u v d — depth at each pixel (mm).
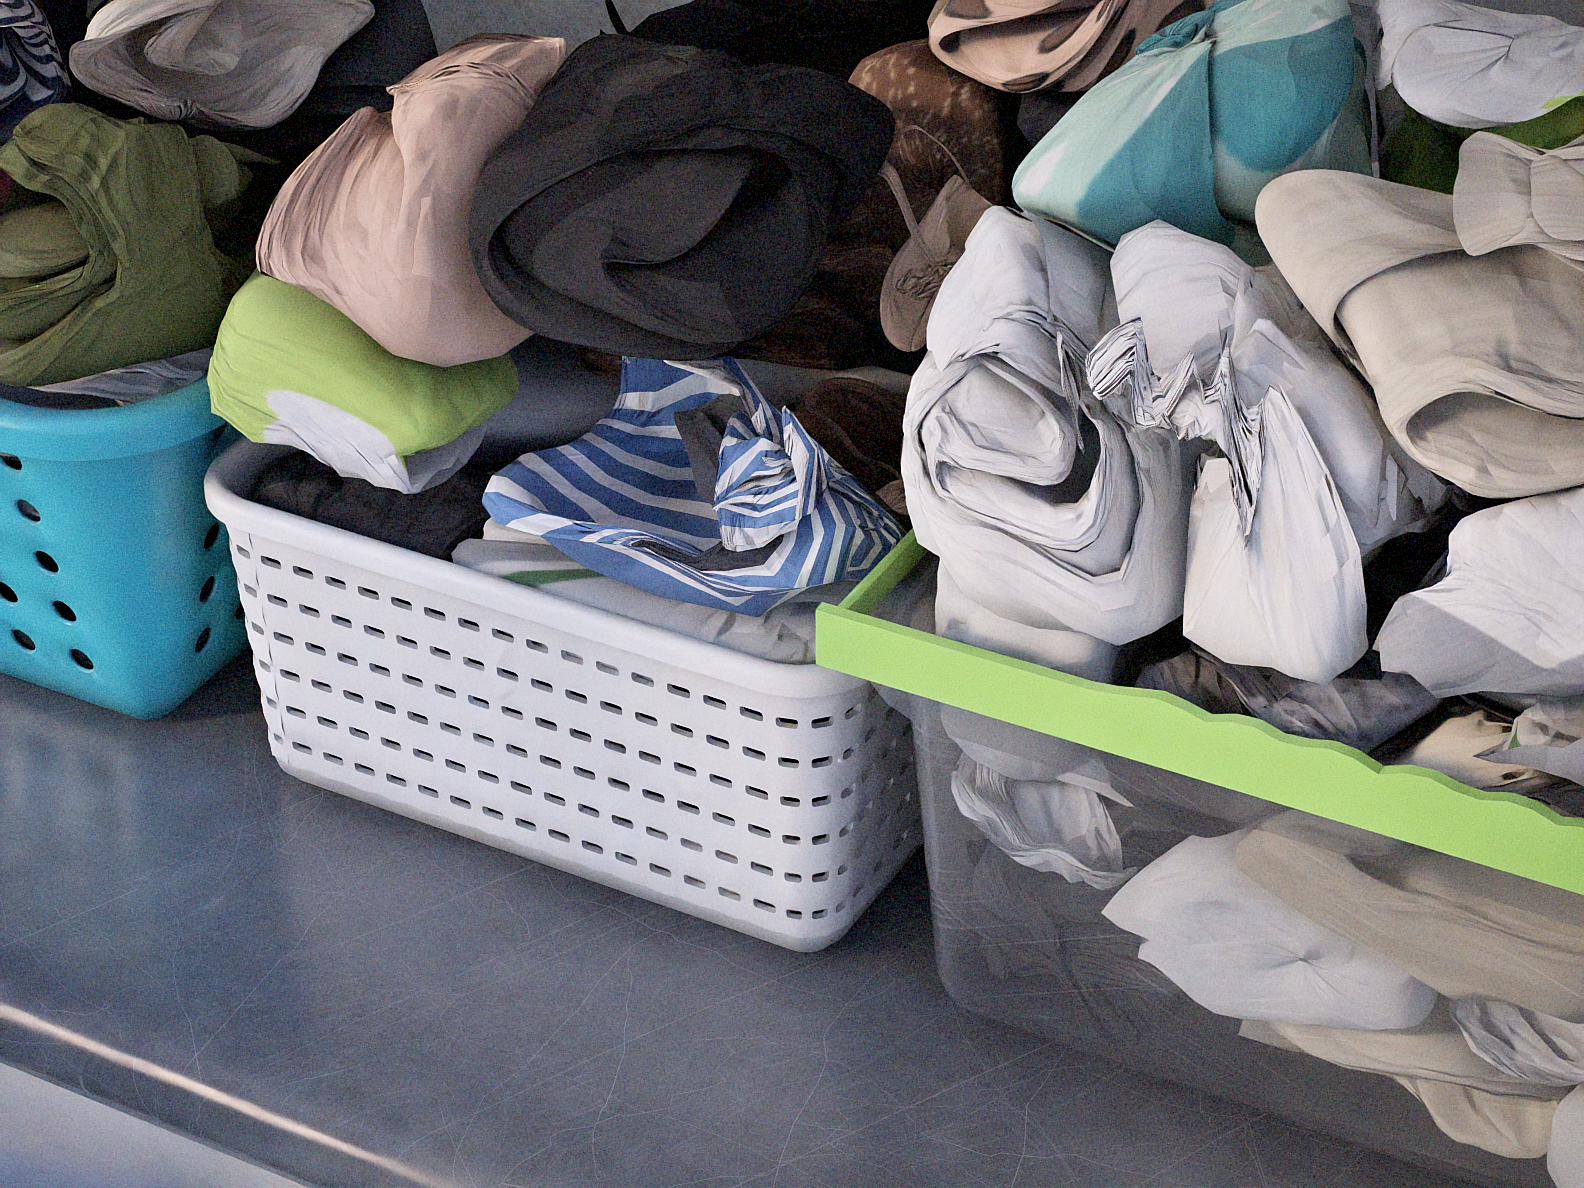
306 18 1137
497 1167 989
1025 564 921
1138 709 908
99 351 1067
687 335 972
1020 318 904
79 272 1054
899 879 1096
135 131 1044
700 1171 986
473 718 1072
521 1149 995
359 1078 1021
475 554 1050
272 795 1137
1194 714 901
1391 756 929
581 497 1039
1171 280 899
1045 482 915
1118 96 945
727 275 985
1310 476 874
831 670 992
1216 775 906
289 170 1197
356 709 1099
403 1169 997
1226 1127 999
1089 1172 984
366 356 1034
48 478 1093
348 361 1029
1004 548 923
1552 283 879
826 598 1026
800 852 1035
